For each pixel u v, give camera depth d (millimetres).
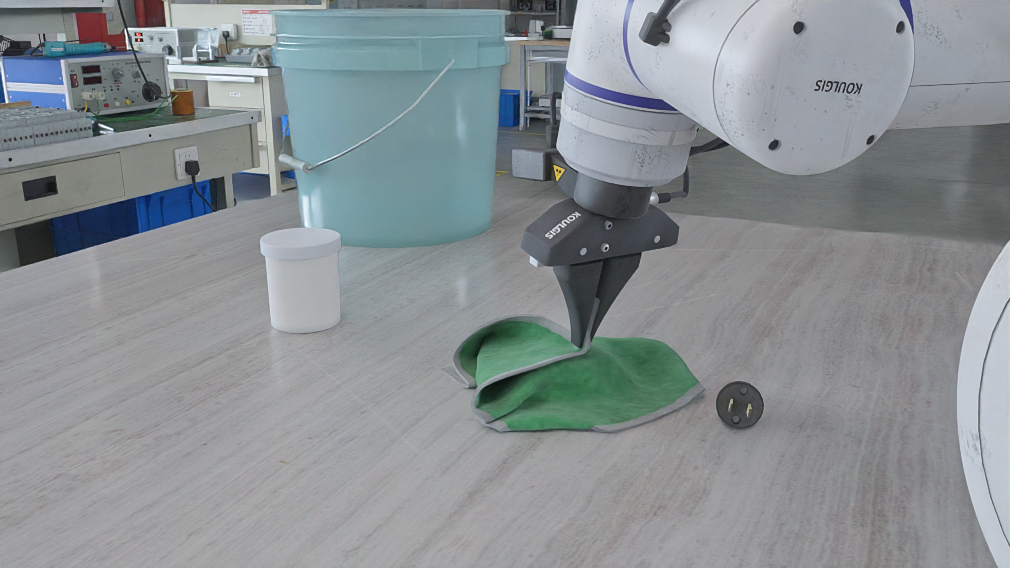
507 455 617
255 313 894
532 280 1000
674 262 1069
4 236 2817
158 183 2488
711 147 646
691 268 1046
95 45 2712
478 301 930
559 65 8240
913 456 616
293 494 568
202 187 2783
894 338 831
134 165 2403
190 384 729
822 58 428
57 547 513
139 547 513
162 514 545
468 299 936
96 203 2306
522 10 12073
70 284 983
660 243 693
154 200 2616
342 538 522
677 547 514
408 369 759
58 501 559
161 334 838
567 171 686
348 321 872
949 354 793
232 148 2741
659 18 486
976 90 509
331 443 633
